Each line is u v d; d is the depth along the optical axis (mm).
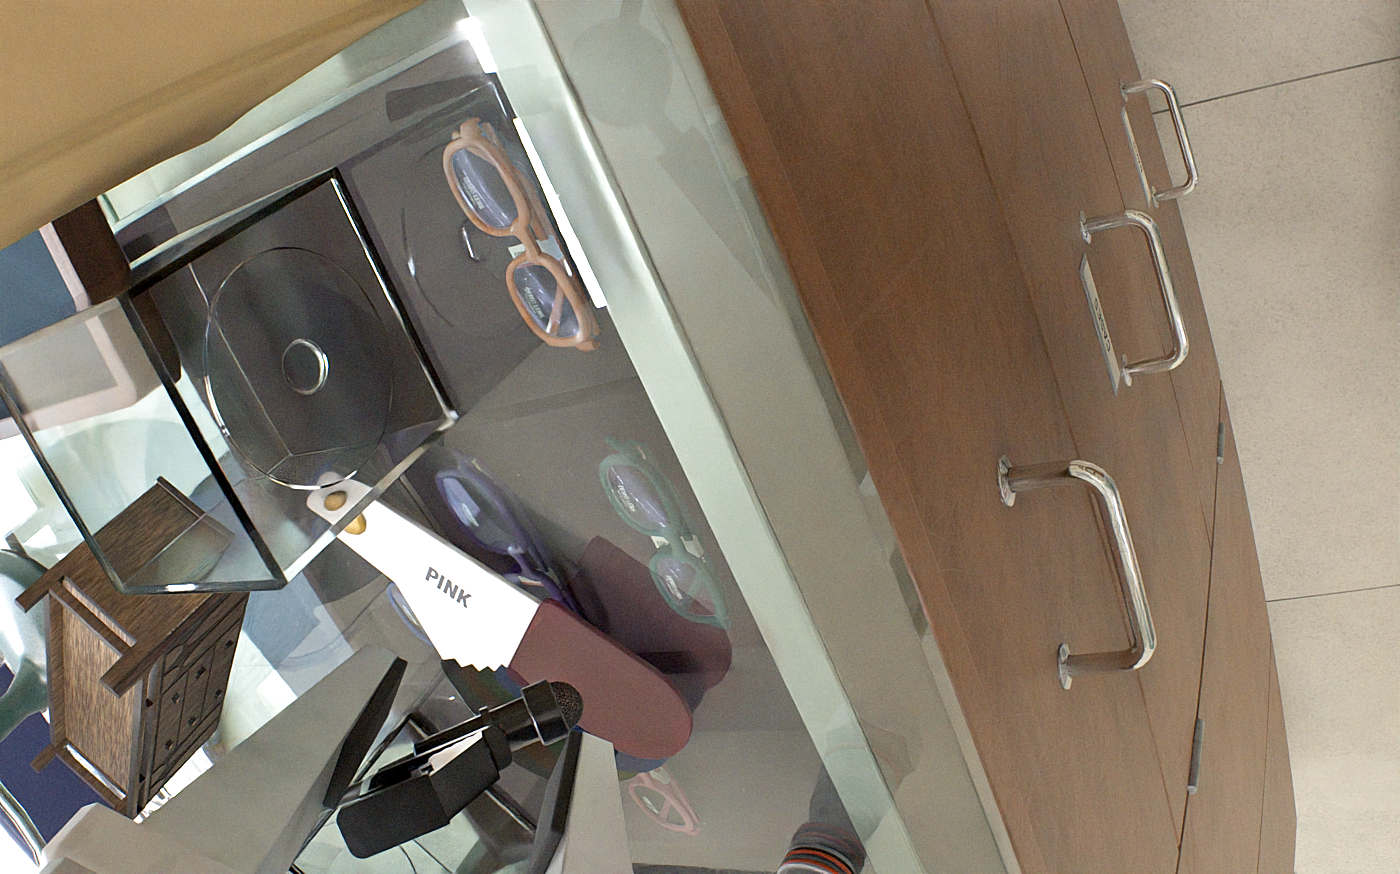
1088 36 733
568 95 252
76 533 2372
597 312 536
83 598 350
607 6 236
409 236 559
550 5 241
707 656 621
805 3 322
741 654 609
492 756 171
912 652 298
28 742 1121
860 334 315
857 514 281
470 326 574
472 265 552
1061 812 413
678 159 249
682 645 635
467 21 496
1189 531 744
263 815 119
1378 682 1225
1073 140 614
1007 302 443
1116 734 499
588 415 572
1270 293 1059
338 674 162
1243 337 1095
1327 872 1409
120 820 100
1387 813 1315
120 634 351
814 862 335
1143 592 402
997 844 325
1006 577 391
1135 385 647
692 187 252
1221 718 781
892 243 347
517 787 790
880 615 295
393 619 742
